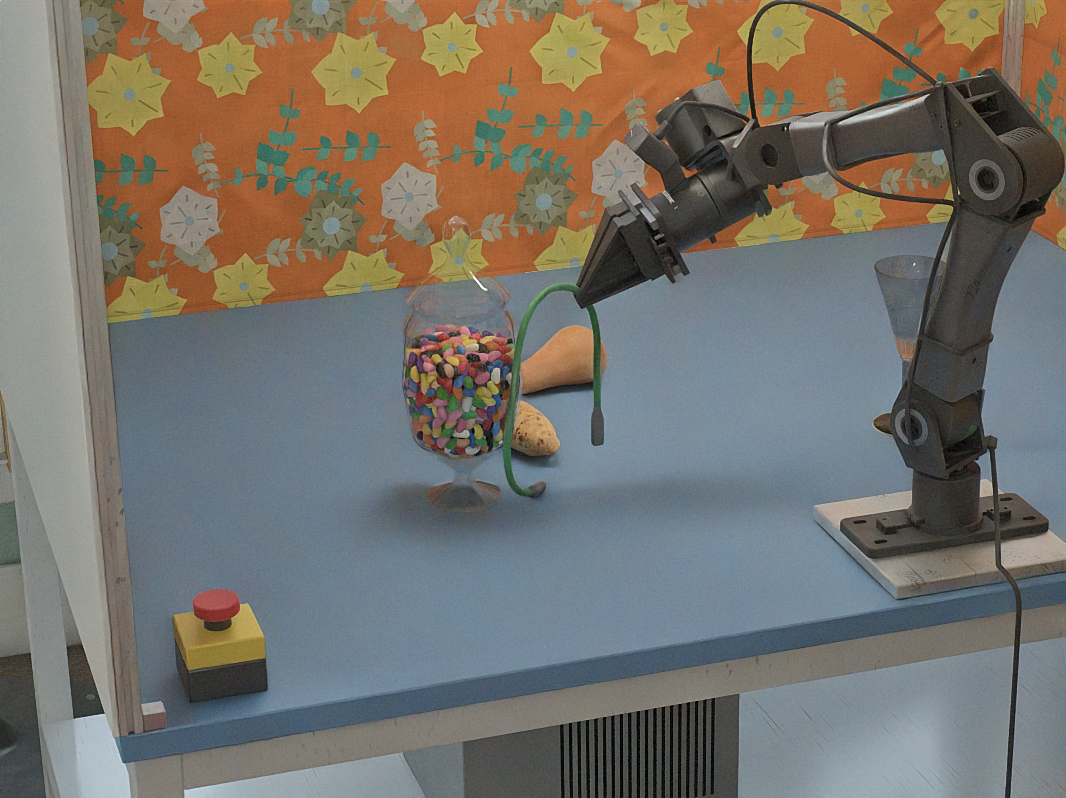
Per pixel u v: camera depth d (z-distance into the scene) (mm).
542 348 2773
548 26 3048
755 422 2681
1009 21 3224
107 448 1981
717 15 3112
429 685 2146
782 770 2976
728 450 2611
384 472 2574
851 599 2283
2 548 3732
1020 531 2365
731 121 2423
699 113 2413
